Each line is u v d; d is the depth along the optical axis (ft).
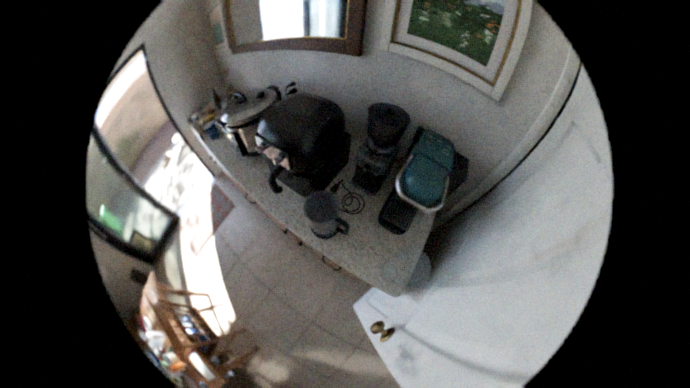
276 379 2.057
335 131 1.611
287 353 2.748
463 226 2.005
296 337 3.103
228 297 3.382
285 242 4.603
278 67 2.317
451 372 0.320
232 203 5.070
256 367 2.183
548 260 0.332
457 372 0.292
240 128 1.849
